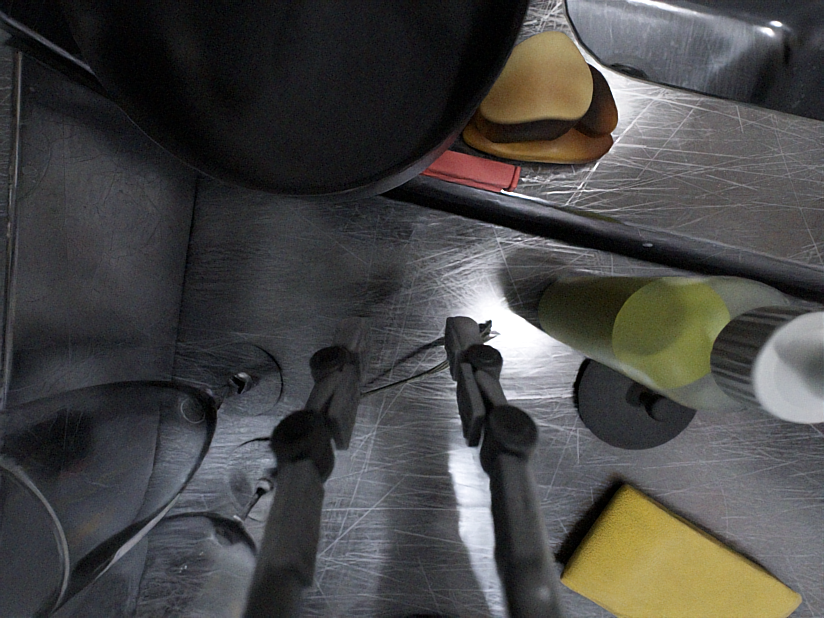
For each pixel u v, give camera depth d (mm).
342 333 98
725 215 172
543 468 246
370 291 230
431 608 267
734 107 165
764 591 233
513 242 222
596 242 240
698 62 339
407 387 240
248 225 226
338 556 263
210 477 256
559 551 255
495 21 134
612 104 154
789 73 327
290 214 224
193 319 238
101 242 168
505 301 228
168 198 202
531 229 249
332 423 69
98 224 164
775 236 173
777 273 199
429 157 125
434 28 156
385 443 247
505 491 53
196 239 229
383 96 168
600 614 262
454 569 261
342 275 229
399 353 236
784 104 327
